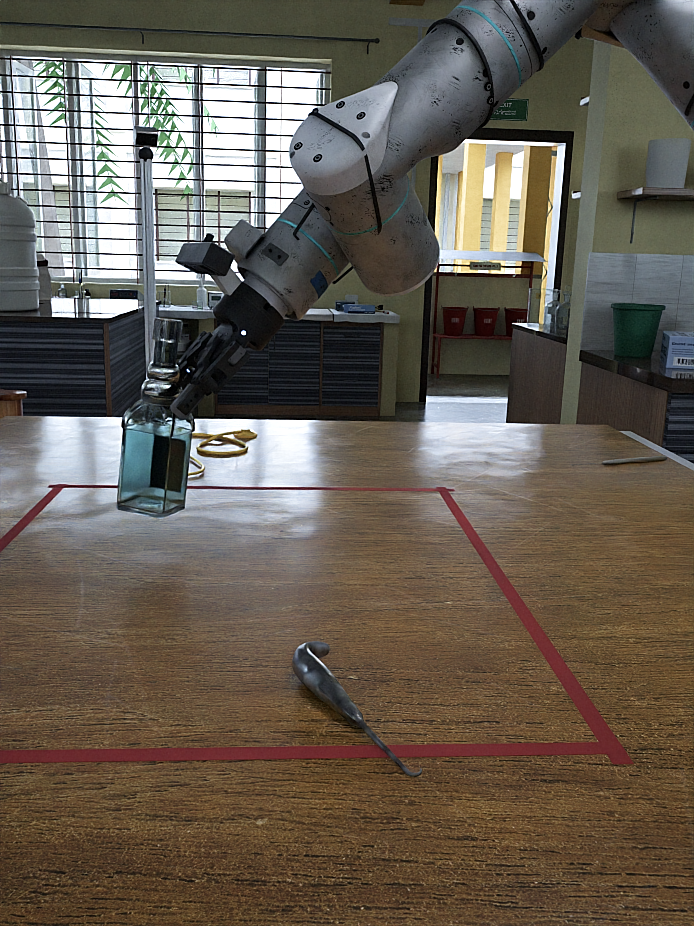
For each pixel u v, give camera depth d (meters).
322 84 6.519
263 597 0.826
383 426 1.692
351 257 0.921
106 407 3.246
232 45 6.199
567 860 0.472
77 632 0.739
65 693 0.636
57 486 1.194
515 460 1.431
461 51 0.818
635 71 2.456
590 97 2.597
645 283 2.598
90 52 6.259
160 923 0.420
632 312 2.415
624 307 2.419
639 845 0.486
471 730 0.601
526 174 8.359
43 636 0.729
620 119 2.485
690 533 1.062
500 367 8.745
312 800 0.518
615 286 2.594
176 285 6.578
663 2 0.896
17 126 6.446
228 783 0.533
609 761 0.568
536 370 3.120
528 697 0.649
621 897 0.446
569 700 0.646
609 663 0.708
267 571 0.894
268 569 0.900
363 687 0.657
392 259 0.906
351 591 0.847
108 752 0.562
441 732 0.597
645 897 0.446
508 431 1.677
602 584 0.884
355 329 6.090
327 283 0.985
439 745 0.581
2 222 3.229
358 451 1.466
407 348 6.822
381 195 0.837
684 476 1.352
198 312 5.952
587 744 0.587
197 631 0.747
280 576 0.881
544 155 8.273
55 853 0.467
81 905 0.430
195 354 0.990
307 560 0.930
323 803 0.516
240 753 0.565
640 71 2.457
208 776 0.539
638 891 0.450
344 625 0.767
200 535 1.003
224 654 0.705
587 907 0.438
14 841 0.475
